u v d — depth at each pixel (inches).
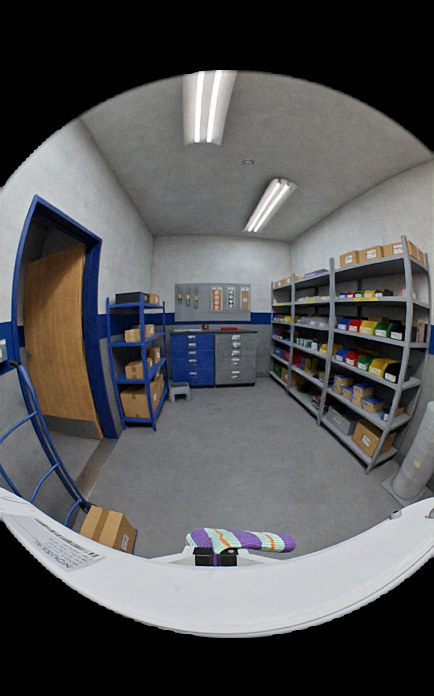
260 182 61.46
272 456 63.43
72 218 30.40
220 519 36.94
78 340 54.78
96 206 40.40
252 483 50.61
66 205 25.62
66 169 17.08
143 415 77.19
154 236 120.24
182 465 57.81
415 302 34.27
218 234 127.61
